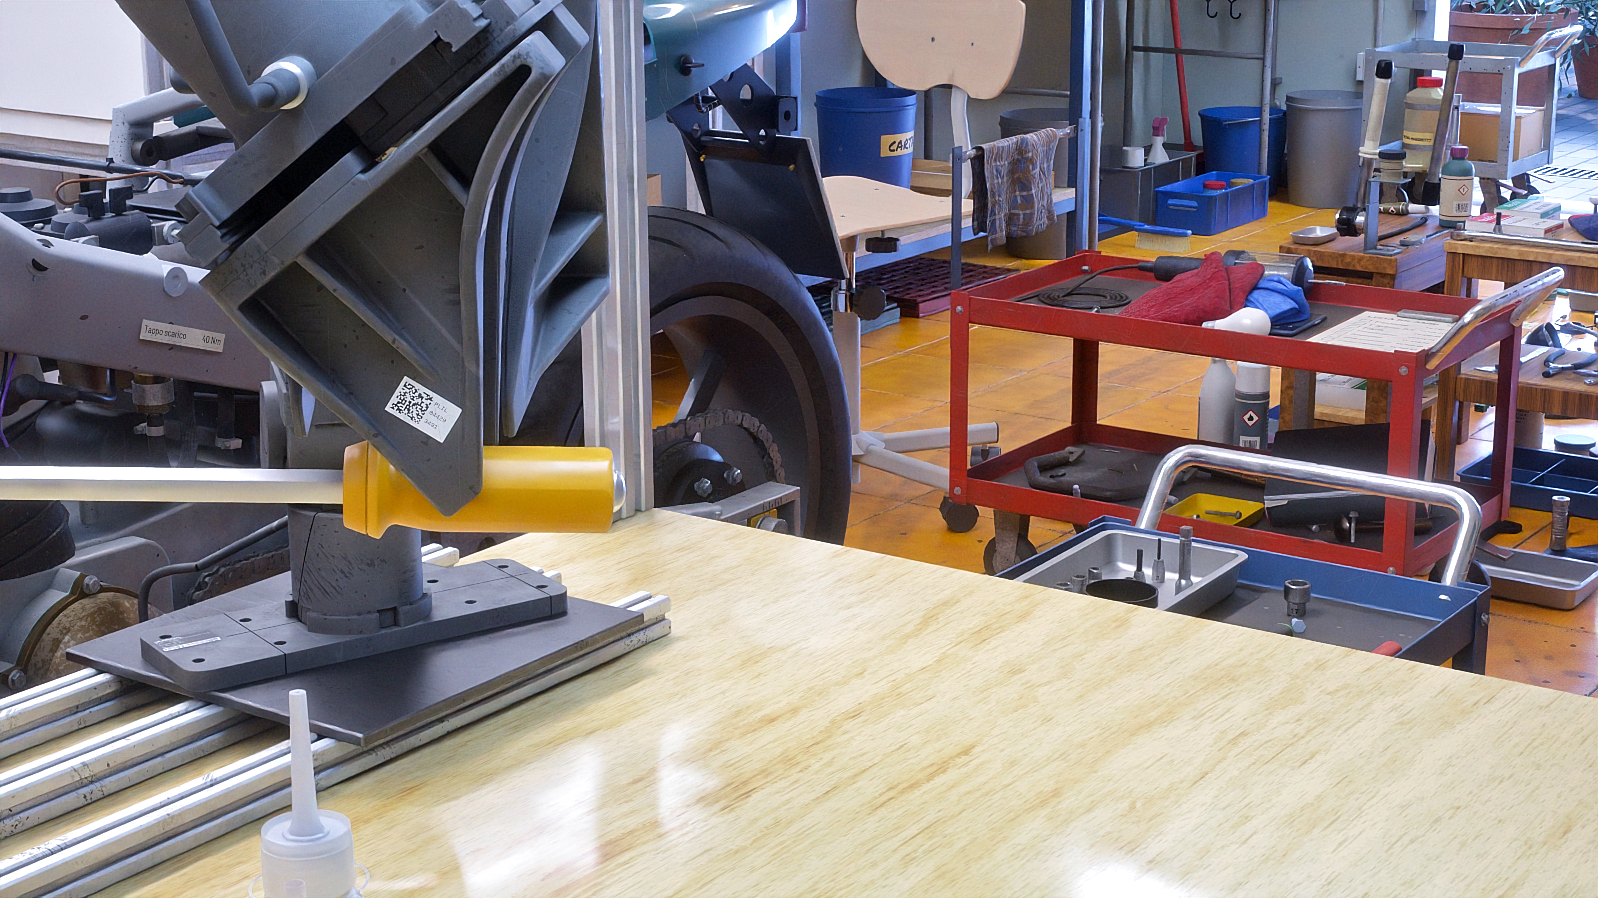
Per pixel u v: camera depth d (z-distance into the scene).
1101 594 2.380
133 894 0.987
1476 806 1.062
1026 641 1.266
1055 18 7.474
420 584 1.199
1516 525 4.349
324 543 1.166
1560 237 4.429
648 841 1.032
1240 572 2.506
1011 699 1.188
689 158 2.746
